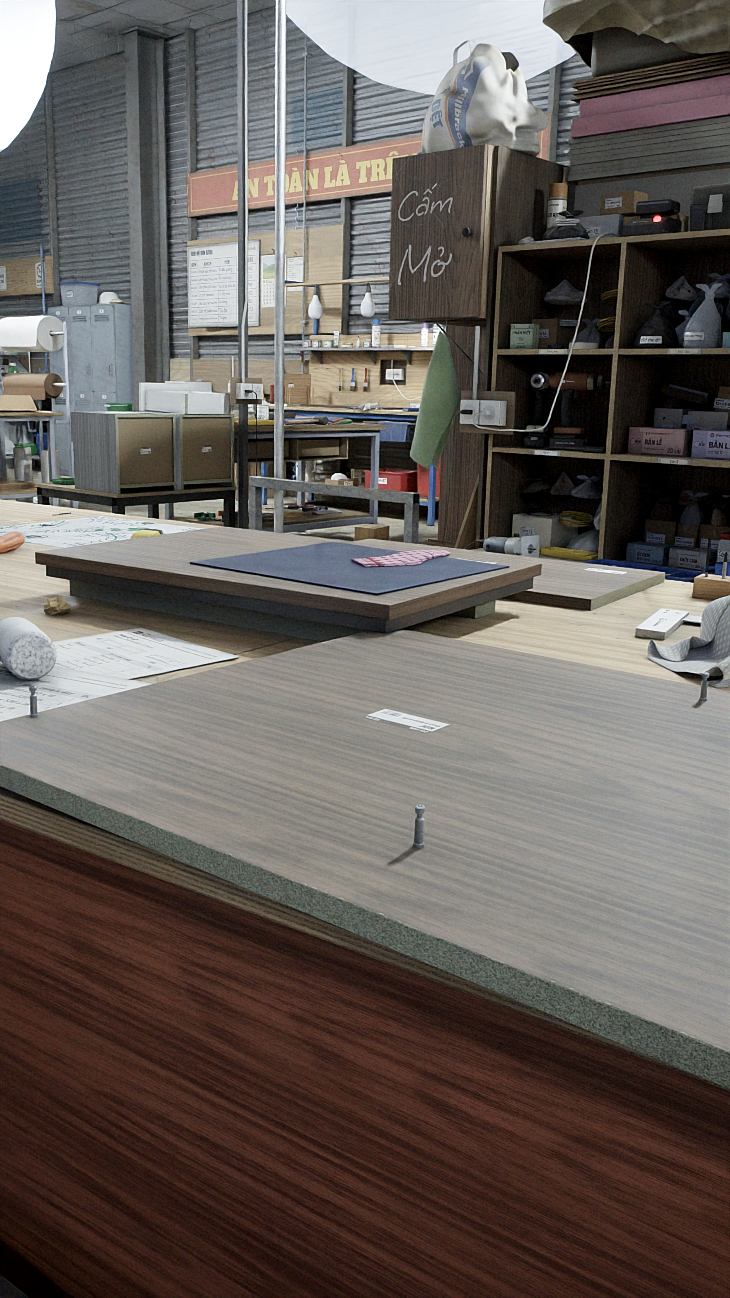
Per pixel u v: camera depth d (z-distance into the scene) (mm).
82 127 11800
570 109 8033
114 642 1374
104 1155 1065
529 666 1159
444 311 3987
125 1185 1051
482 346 4589
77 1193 1091
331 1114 904
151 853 773
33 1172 1129
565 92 8012
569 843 707
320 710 984
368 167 9208
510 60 3893
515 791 797
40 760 838
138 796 770
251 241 10242
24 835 1107
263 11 9850
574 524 4135
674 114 3752
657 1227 749
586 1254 780
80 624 1473
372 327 9203
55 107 12096
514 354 3879
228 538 1801
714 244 3530
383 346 9173
